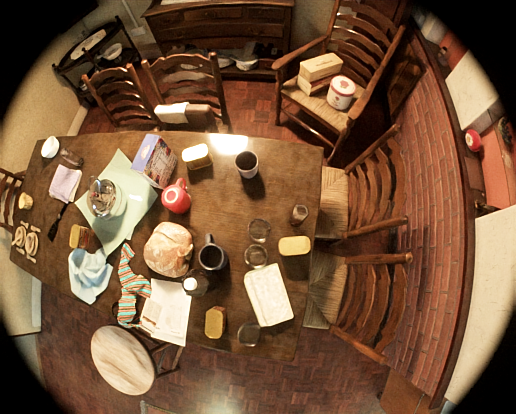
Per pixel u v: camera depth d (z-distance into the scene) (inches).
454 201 34.28
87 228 36.31
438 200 40.07
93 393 57.18
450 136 34.80
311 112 53.25
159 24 47.49
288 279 33.92
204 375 58.73
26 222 38.32
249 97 73.71
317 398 55.69
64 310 63.54
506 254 19.66
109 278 35.09
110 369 37.39
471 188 29.52
